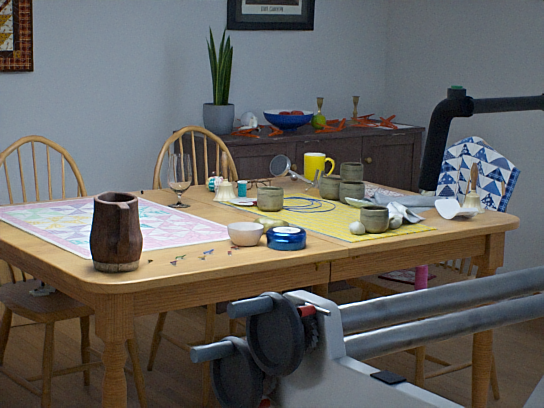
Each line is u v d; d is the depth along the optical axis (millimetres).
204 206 3351
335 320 1451
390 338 1695
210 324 3678
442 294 1620
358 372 1393
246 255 2721
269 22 5162
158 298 2585
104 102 4717
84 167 4710
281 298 1424
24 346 4275
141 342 4362
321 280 2898
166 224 3049
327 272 2907
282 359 1437
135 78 4792
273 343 1451
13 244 2779
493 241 3278
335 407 1439
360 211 3005
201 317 4726
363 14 5549
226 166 3426
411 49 5527
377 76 5681
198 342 3874
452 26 5277
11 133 4476
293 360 1407
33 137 3586
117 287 2431
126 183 4854
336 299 5068
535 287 1747
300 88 5376
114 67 4719
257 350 1474
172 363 4120
